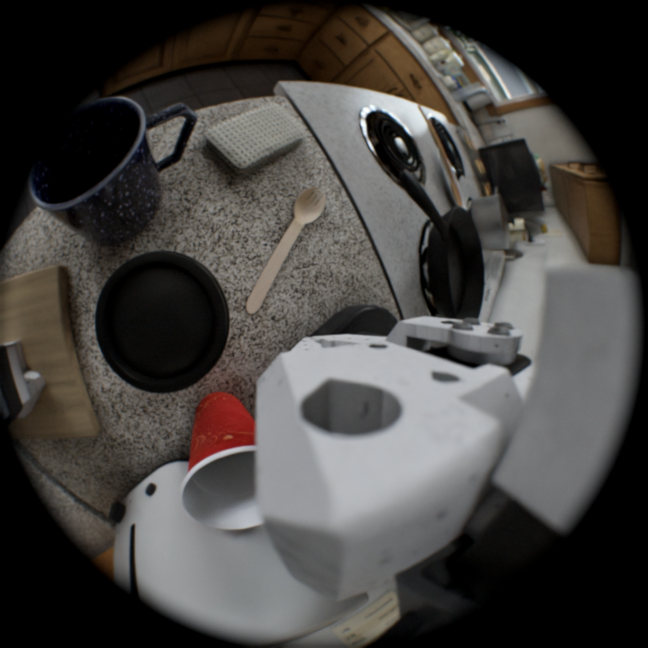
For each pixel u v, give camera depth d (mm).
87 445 104
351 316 210
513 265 591
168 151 120
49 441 73
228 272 177
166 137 114
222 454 85
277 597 57
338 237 236
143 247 131
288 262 207
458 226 375
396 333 60
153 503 96
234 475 137
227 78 668
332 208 226
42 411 67
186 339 74
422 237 331
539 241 575
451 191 364
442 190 378
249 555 86
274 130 153
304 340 100
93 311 112
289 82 159
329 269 235
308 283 222
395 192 284
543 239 566
